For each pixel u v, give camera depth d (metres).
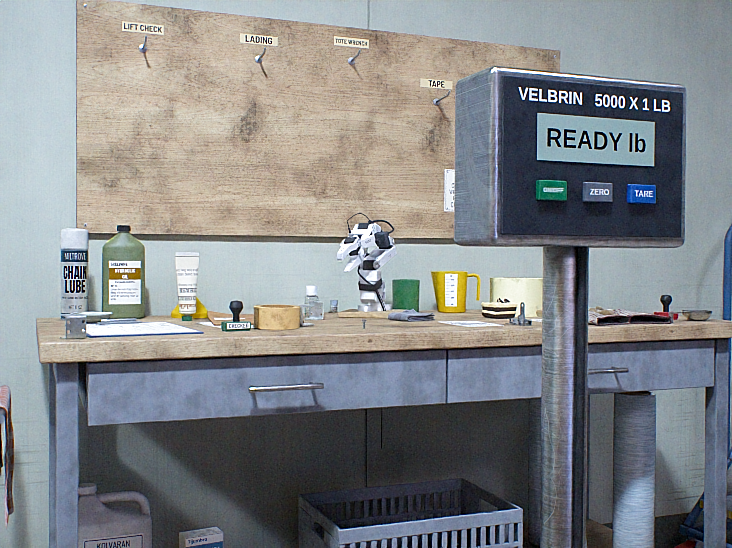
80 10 2.236
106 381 1.630
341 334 1.783
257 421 2.449
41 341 1.587
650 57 2.934
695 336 2.125
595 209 0.787
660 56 2.949
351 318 2.235
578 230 0.781
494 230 0.752
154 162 2.313
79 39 2.237
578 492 0.807
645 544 2.334
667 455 2.992
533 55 2.742
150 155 2.309
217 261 2.399
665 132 0.815
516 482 2.769
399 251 2.602
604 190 0.784
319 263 2.509
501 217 0.752
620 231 0.798
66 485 1.616
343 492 2.343
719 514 2.203
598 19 2.853
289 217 2.454
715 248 3.054
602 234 0.790
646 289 2.946
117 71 2.273
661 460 2.983
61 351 1.580
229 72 2.383
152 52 2.305
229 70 2.383
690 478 3.031
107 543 2.020
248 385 1.732
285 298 2.473
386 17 2.573
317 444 2.517
